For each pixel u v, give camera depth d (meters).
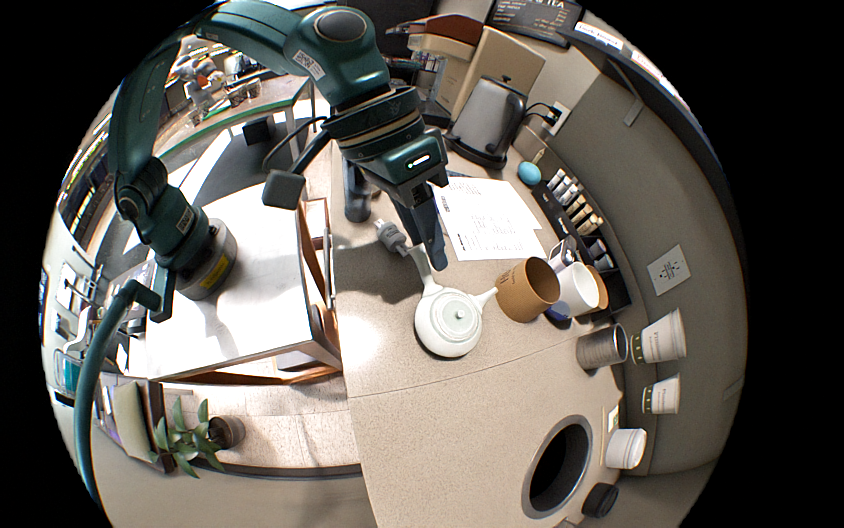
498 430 0.219
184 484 0.358
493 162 0.390
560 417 0.233
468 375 0.238
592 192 0.320
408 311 0.253
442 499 0.181
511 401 0.234
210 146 1.673
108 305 0.381
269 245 0.305
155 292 0.153
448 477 0.193
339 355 0.624
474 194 0.352
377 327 0.241
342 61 0.053
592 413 0.242
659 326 0.154
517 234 0.334
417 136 0.104
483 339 0.256
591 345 0.243
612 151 0.202
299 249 0.321
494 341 0.258
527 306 0.238
